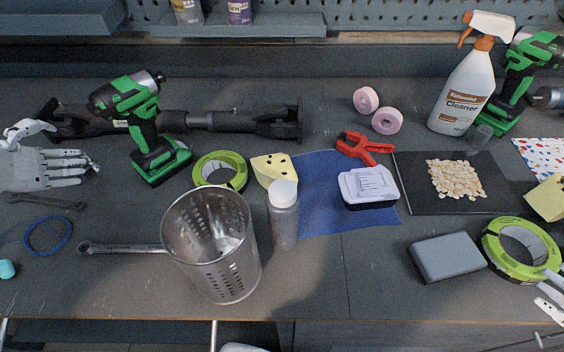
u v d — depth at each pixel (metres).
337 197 0.609
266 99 0.819
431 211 0.576
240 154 0.689
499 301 0.479
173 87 0.858
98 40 0.820
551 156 0.673
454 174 0.631
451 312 0.469
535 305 0.475
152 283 0.503
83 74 0.883
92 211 0.594
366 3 0.707
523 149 0.688
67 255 0.536
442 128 0.711
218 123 0.677
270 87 0.854
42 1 0.708
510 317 0.464
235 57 0.833
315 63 0.844
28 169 0.472
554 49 0.563
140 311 0.475
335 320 0.493
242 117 0.674
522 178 0.637
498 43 0.805
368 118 0.764
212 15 0.714
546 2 0.700
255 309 0.475
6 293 0.495
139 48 0.815
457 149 0.692
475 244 0.542
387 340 0.819
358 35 0.799
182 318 0.496
